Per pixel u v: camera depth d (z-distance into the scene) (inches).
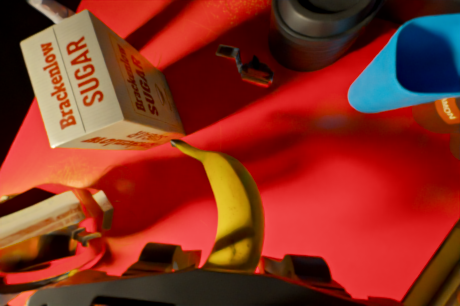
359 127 9.50
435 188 8.87
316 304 2.71
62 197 9.28
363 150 9.44
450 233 11.09
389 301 3.35
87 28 6.19
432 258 11.24
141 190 11.59
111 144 8.03
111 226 11.92
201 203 10.89
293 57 8.96
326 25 6.95
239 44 10.67
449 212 8.76
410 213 9.03
